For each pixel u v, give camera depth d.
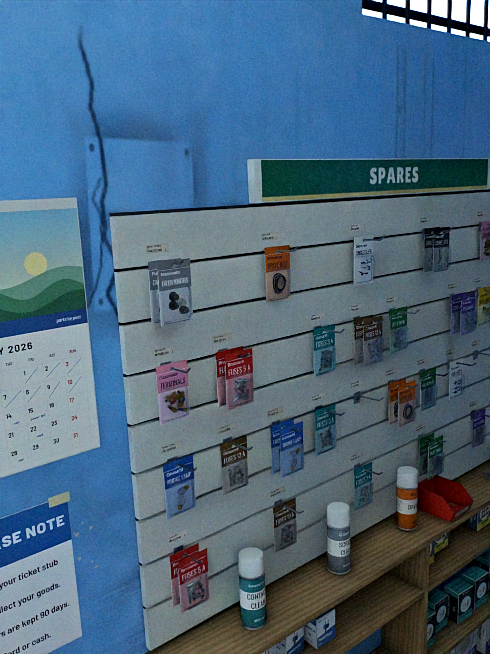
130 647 1.310
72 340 1.123
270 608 1.457
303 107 1.404
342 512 1.537
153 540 1.283
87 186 1.104
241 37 1.269
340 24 1.440
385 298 1.659
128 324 1.184
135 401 1.208
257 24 1.290
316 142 1.445
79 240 1.104
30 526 1.125
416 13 1.755
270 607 1.461
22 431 1.088
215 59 1.237
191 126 1.223
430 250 1.715
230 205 1.312
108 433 1.203
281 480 1.502
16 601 1.128
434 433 1.908
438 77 1.702
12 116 1.006
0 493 1.083
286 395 1.472
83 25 1.059
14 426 1.077
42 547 1.145
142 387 1.213
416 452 1.860
